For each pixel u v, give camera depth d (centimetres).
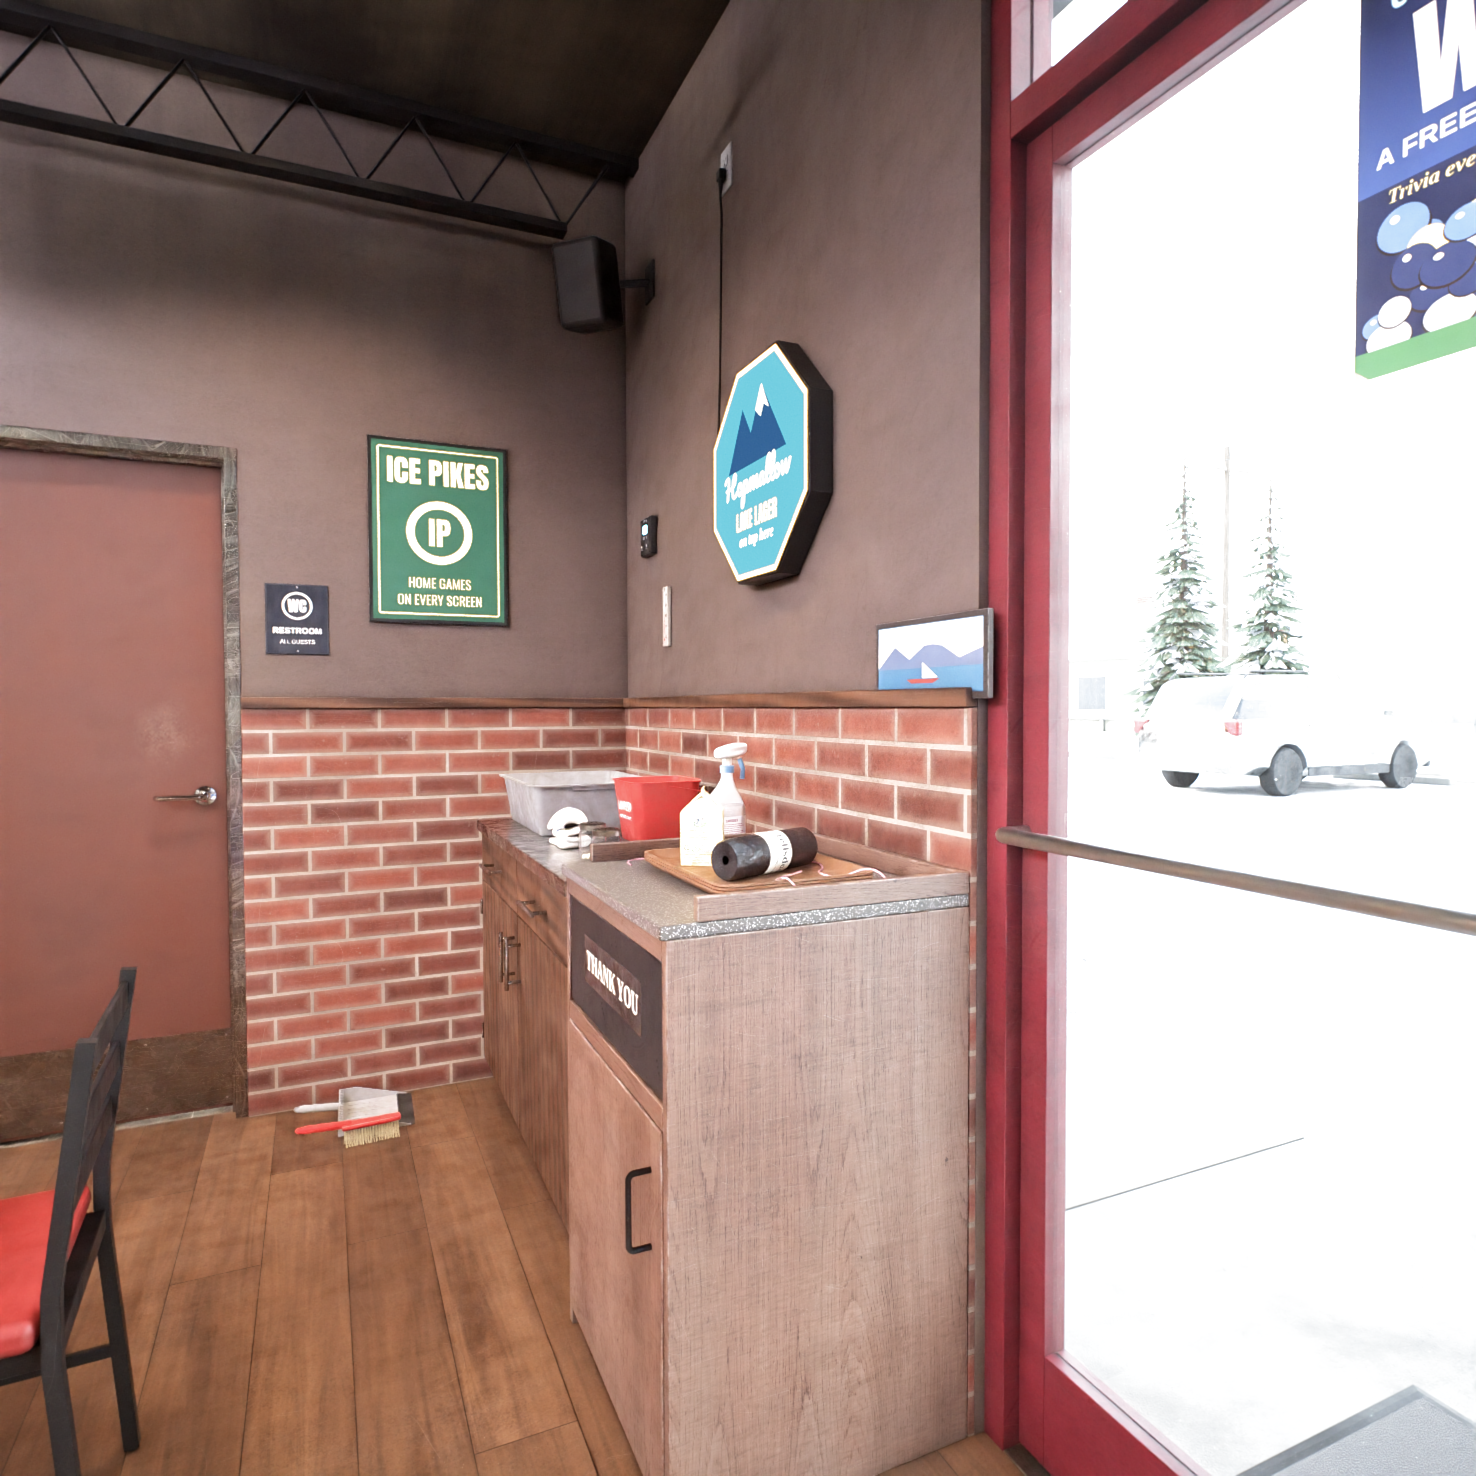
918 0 169.4
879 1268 151.4
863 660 189.8
